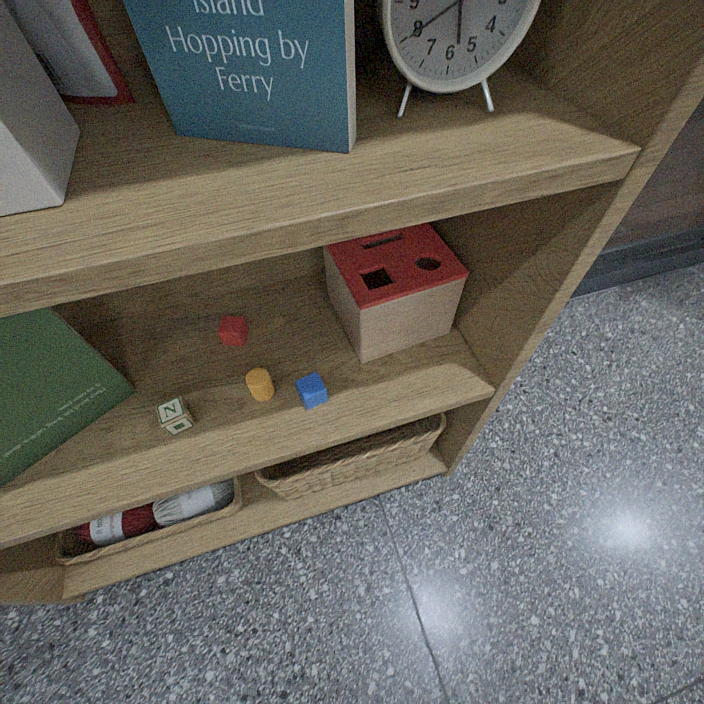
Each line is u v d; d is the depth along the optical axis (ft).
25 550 2.099
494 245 1.413
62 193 0.727
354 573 2.498
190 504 2.277
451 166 0.773
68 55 0.893
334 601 2.410
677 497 2.728
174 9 0.670
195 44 0.708
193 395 1.706
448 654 2.245
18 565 2.029
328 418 1.625
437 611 2.368
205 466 1.515
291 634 2.317
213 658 2.258
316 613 2.376
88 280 0.645
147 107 0.971
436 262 1.711
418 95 0.958
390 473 2.648
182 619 2.373
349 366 1.778
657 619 2.319
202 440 1.579
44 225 0.688
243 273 2.010
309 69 0.696
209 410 1.660
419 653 2.250
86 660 2.266
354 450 2.732
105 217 0.698
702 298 3.829
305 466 2.672
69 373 1.425
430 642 2.279
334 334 1.891
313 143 0.809
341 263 1.580
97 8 1.088
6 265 0.626
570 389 3.259
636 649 2.238
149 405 1.681
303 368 1.777
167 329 1.935
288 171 0.776
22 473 1.515
